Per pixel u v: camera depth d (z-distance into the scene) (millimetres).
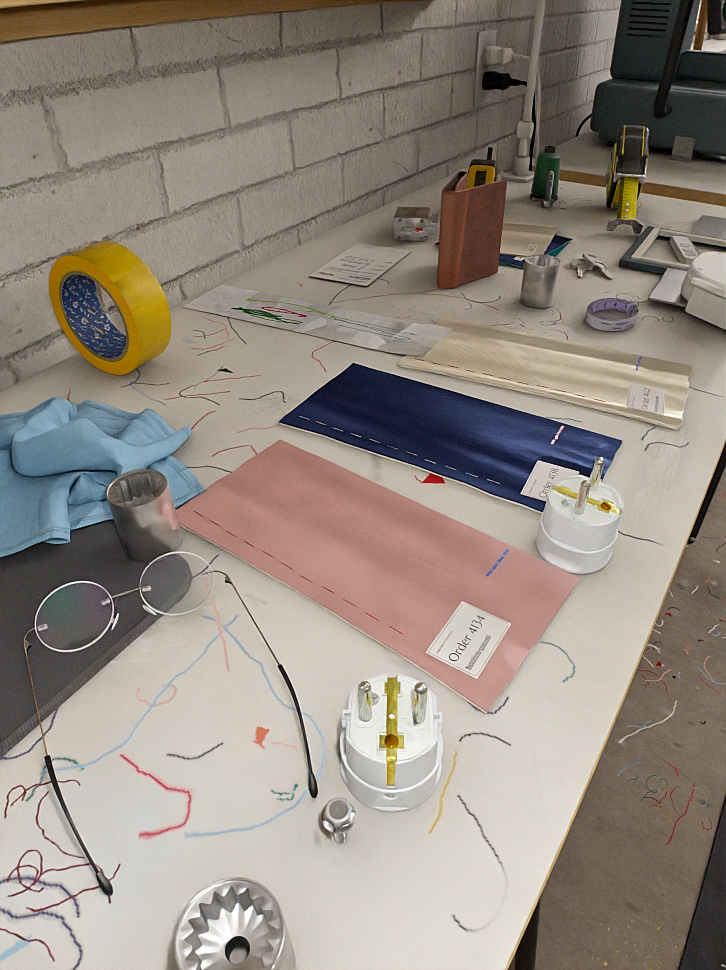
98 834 275
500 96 1217
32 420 458
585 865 990
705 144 1263
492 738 308
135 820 280
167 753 305
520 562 393
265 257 833
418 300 702
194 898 215
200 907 216
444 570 389
